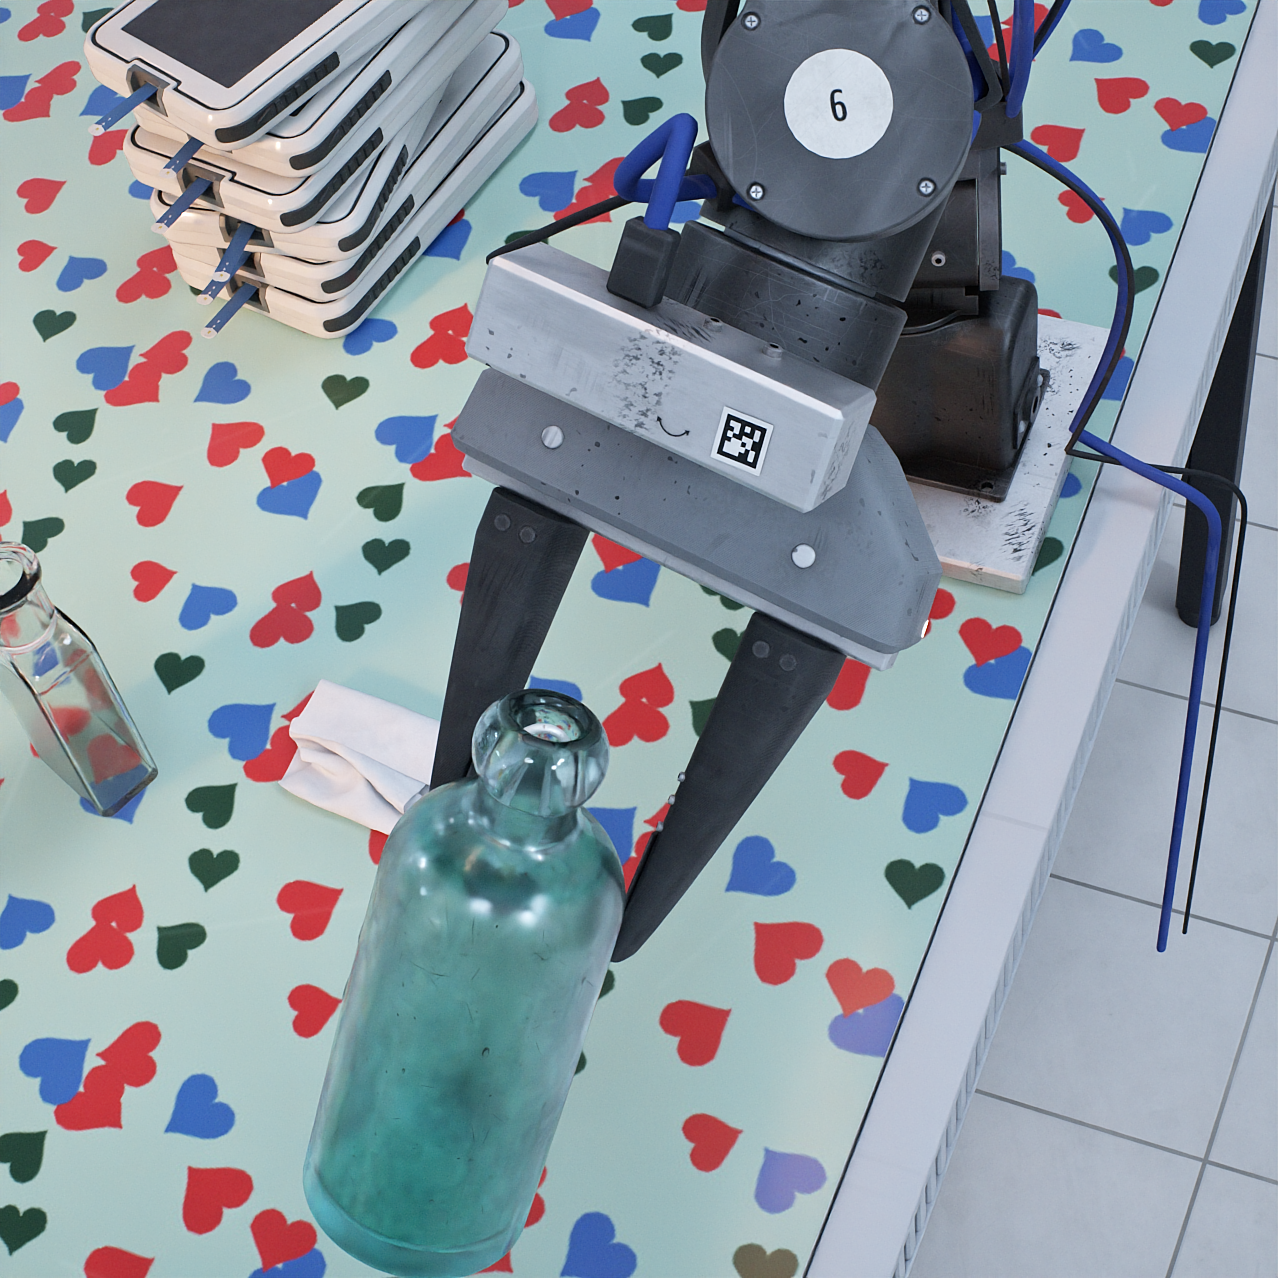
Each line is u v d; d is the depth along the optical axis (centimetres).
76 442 114.4
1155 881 187.6
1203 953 183.2
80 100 130.1
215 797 100.9
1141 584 106.3
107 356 117.6
